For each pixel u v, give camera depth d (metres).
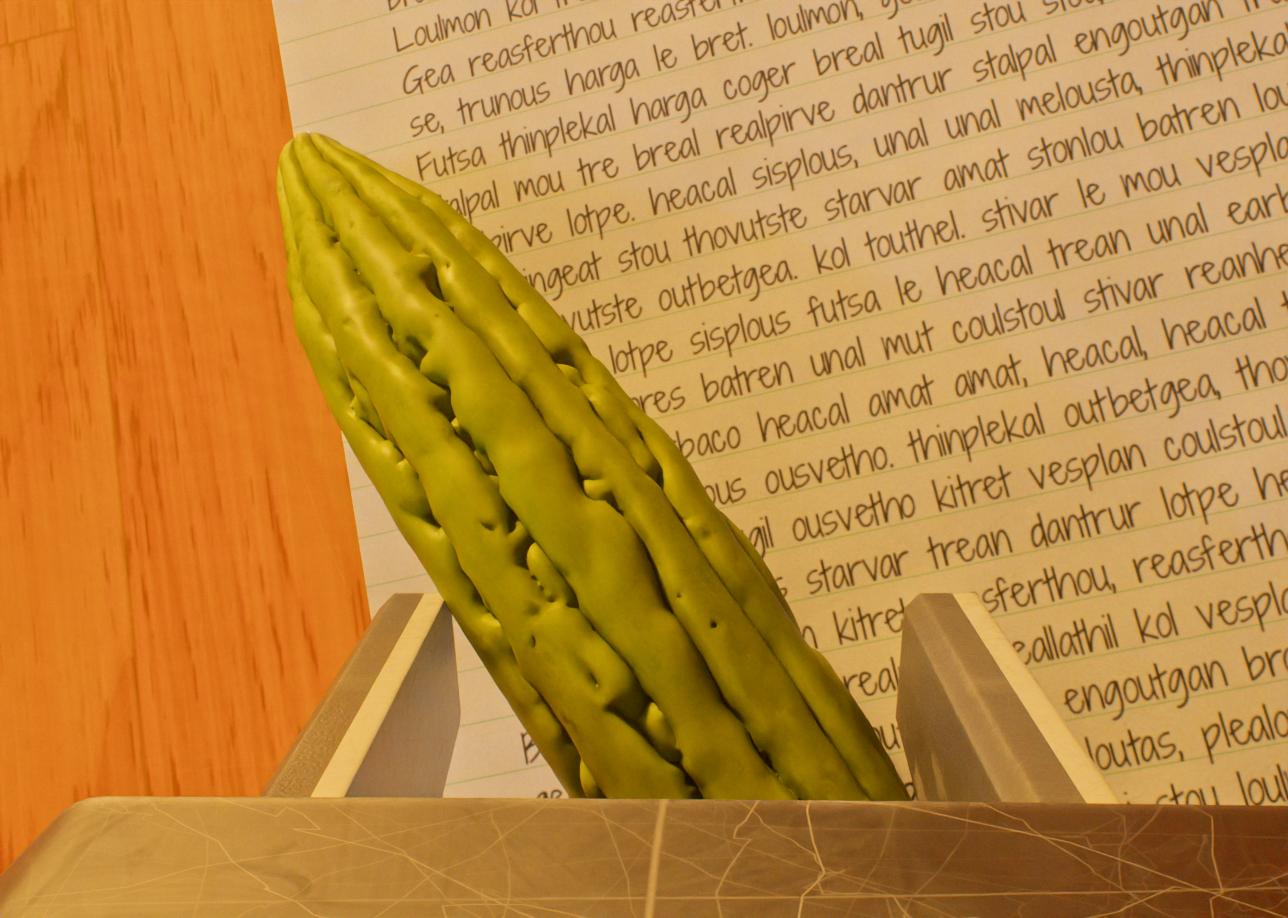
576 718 0.127
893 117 0.170
